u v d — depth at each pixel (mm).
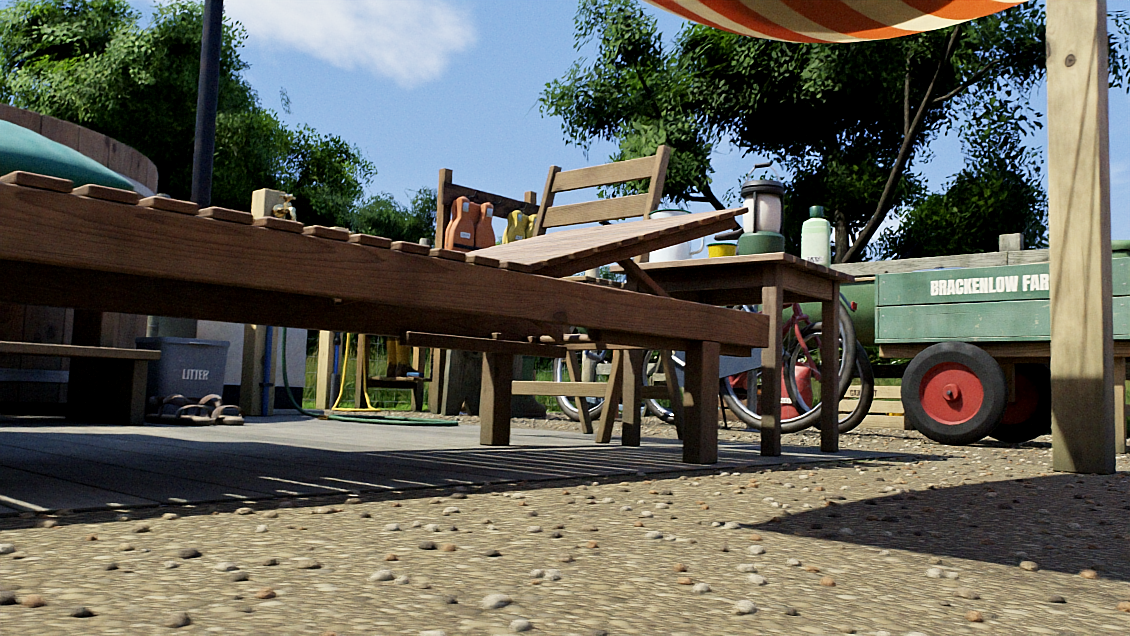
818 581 648
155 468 1286
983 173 16873
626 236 1700
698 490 1277
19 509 852
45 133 2880
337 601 539
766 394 2088
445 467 1469
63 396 2935
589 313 1501
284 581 589
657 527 894
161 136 21427
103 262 937
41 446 1633
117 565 612
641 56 17354
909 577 675
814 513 1052
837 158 20256
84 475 1160
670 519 957
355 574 619
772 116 21791
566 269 1564
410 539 773
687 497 1180
